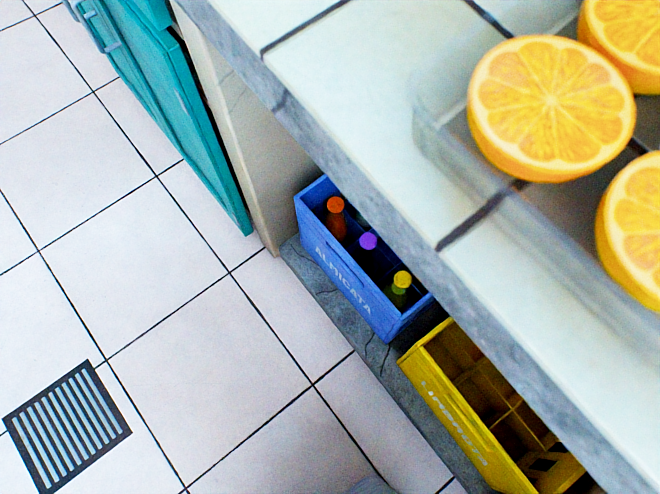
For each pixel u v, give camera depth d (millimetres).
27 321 1130
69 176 1261
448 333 964
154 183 1255
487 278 233
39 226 1212
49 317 1133
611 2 240
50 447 1034
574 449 253
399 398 1016
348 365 1097
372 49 280
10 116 1323
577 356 220
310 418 1058
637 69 227
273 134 746
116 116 1325
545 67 227
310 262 1119
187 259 1184
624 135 214
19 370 1092
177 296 1151
